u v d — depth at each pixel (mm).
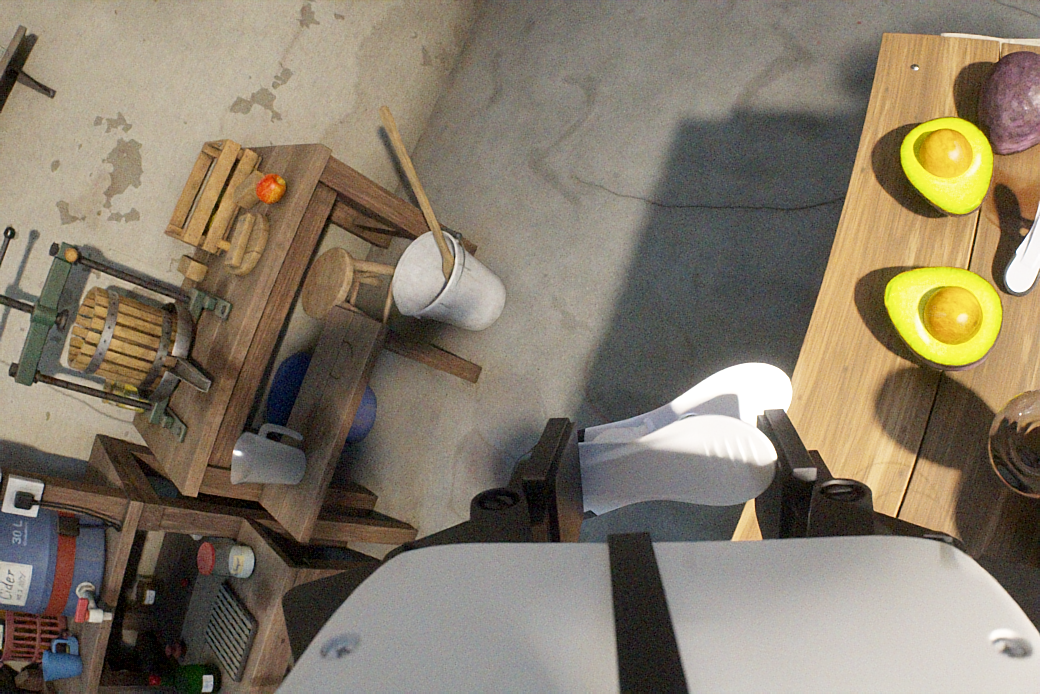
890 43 465
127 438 1724
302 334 2111
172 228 1608
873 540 82
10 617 1326
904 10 1217
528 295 1692
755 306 1288
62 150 1384
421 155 2203
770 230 1311
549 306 1637
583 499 176
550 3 2023
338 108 1974
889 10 1242
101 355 1247
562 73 1872
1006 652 54
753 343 1269
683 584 77
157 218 1640
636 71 1685
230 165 1524
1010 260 357
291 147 1495
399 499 1775
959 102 416
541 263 1696
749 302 1299
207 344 1470
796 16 1403
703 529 1222
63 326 1224
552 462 140
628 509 1338
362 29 1948
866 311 431
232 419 1444
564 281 1629
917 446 384
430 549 98
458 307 1607
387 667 67
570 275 1623
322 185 1466
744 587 74
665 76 1614
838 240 458
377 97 2071
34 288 1421
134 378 1347
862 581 71
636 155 1600
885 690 51
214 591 1559
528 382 1608
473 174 1987
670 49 1630
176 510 1415
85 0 1297
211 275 1579
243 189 1478
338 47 1905
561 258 1658
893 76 458
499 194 1882
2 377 1400
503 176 1895
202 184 1713
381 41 2014
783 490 121
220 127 1702
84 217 1480
